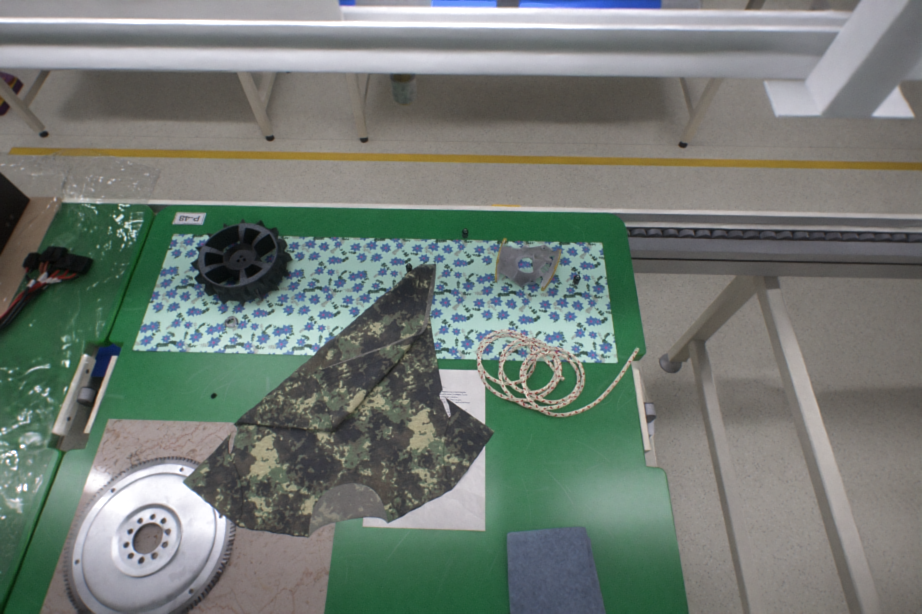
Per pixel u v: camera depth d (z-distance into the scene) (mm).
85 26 381
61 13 381
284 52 396
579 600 803
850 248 1179
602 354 1018
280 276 1079
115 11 379
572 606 799
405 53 394
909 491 1656
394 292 1074
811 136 2408
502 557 849
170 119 2502
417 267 1101
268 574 840
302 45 391
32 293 1077
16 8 379
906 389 1818
